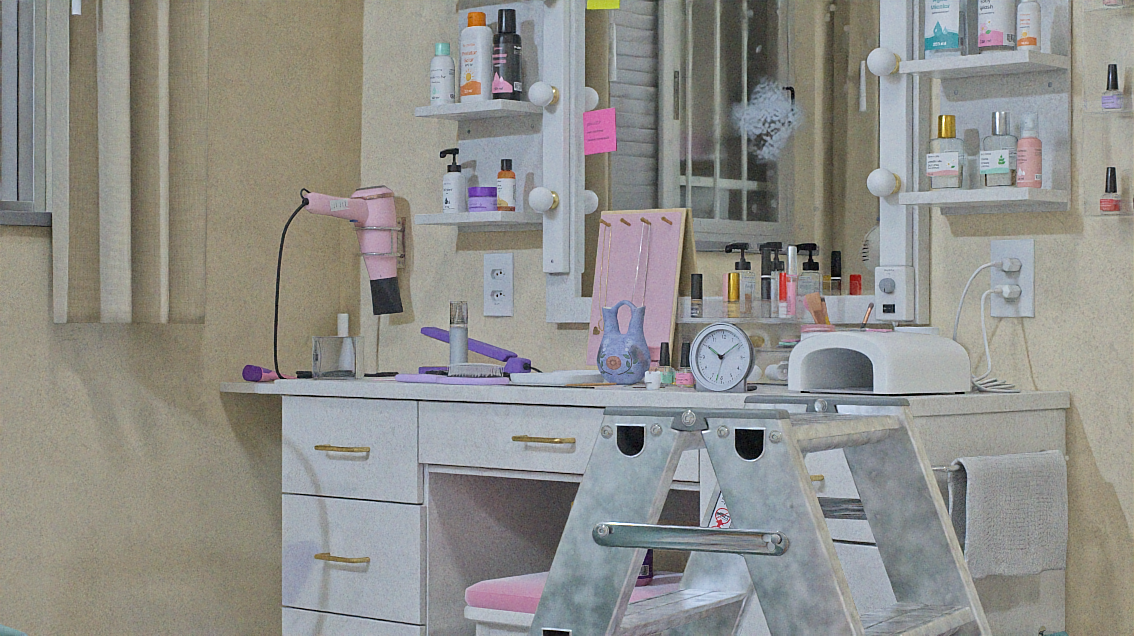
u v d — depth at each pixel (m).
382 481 3.643
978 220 3.382
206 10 3.945
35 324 3.868
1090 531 3.250
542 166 3.996
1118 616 3.218
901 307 3.404
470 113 3.996
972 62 3.244
